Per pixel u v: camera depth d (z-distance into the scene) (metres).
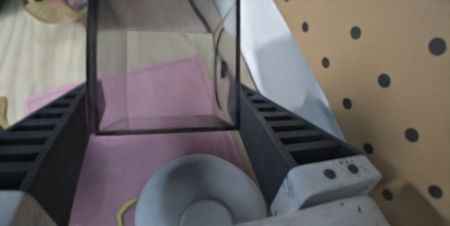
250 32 0.230
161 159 0.197
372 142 0.094
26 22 0.208
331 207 0.052
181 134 0.210
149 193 0.144
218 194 0.144
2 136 0.057
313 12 0.106
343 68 0.099
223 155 0.212
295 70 0.175
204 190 0.143
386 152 0.088
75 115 0.079
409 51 0.067
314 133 0.093
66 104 0.082
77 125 0.081
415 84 0.068
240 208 0.145
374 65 0.083
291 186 0.071
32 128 0.066
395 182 0.086
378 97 0.085
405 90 0.073
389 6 0.068
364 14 0.079
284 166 0.076
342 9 0.089
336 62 0.103
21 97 0.180
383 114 0.085
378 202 0.098
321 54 0.111
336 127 0.148
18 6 0.211
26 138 0.060
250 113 0.104
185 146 0.207
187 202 0.137
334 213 0.051
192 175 0.147
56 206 0.057
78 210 0.163
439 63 0.058
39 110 0.073
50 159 0.057
